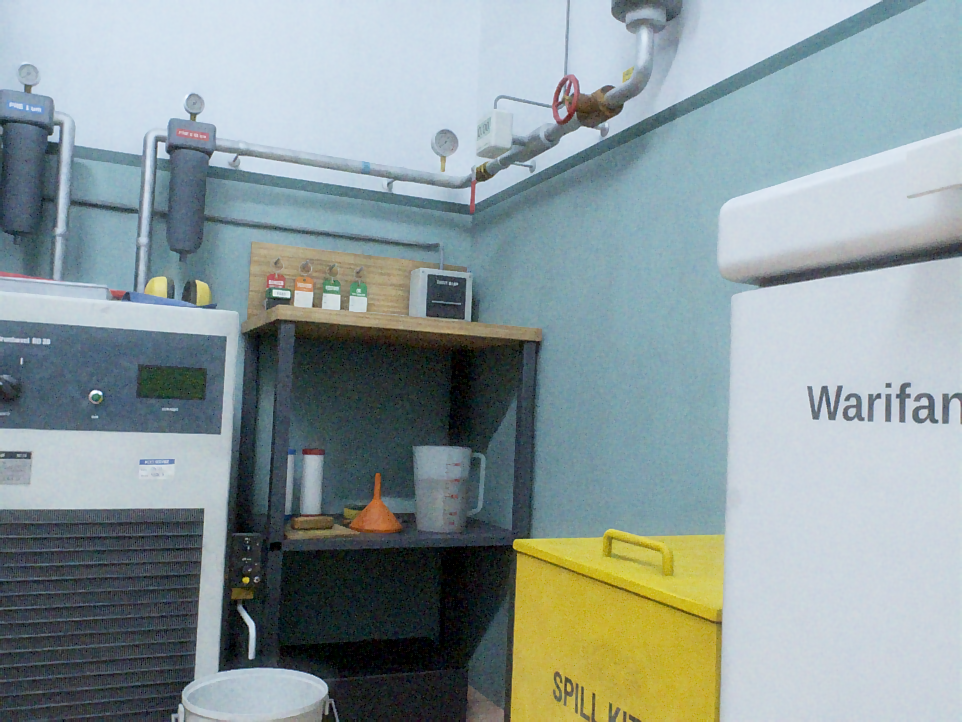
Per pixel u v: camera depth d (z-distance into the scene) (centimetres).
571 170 190.9
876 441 44.5
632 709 88.9
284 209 219.0
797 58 130.0
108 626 139.5
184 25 210.5
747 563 52.6
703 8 151.6
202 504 146.4
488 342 205.4
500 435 215.2
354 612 223.0
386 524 189.8
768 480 51.4
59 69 198.7
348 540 177.1
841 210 47.1
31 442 136.1
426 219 234.9
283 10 220.7
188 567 144.9
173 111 208.7
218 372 148.2
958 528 40.1
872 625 44.0
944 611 40.4
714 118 146.9
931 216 42.0
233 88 214.8
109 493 140.5
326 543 175.2
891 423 43.8
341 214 225.1
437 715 189.7
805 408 49.1
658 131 161.6
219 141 199.8
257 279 212.5
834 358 47.4
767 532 51.2
